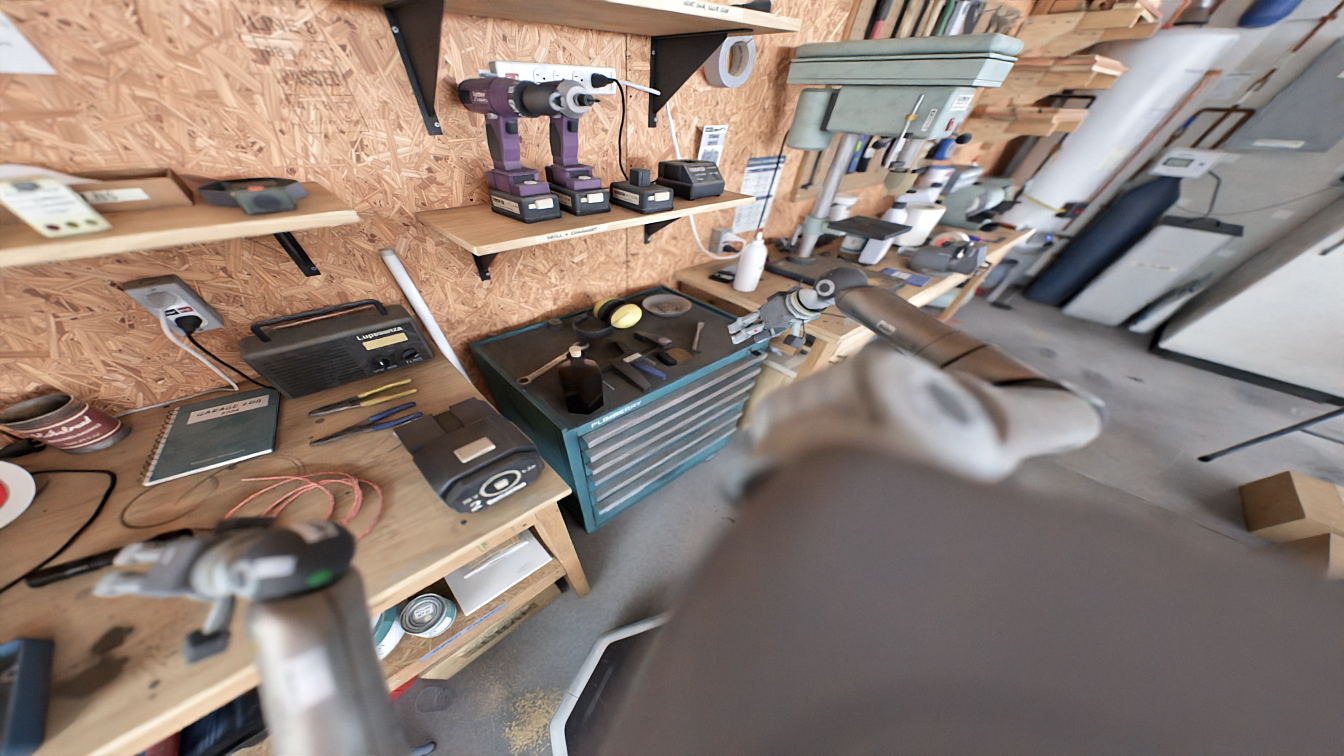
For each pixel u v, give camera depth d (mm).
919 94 865
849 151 1061
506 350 977
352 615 296
